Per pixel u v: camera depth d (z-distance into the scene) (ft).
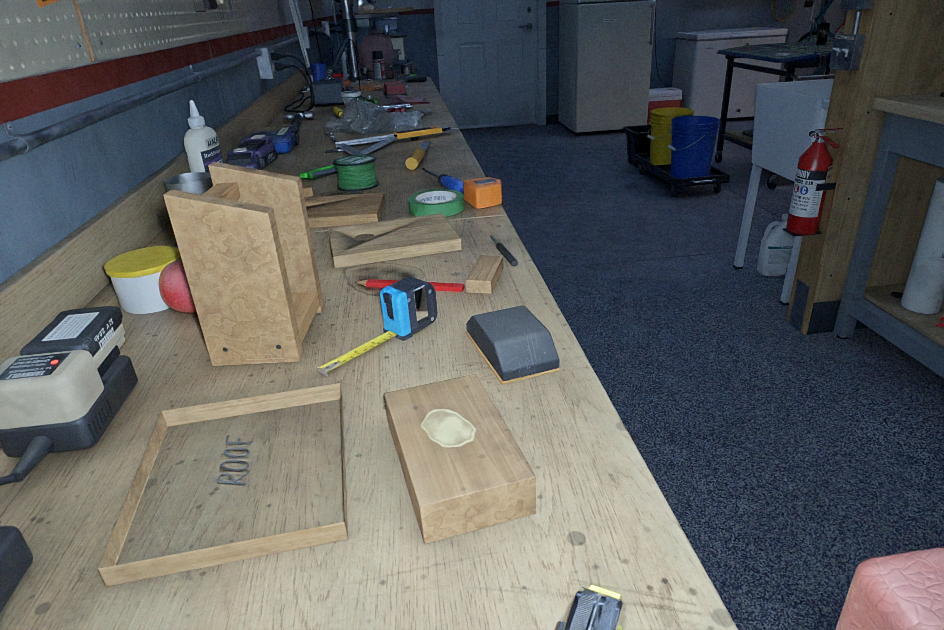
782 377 7.156
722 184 14.187
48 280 2.547
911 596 0.627
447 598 1.345
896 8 6.286
